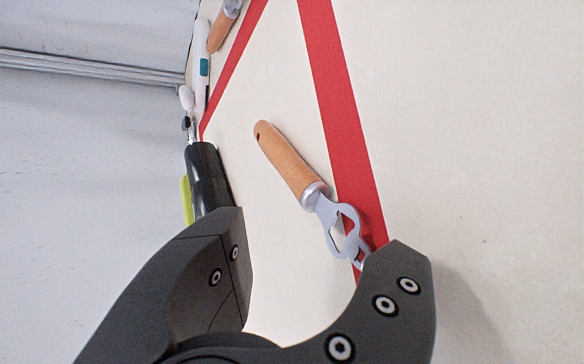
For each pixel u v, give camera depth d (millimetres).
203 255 105
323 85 210
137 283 88
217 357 67
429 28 133
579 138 89
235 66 394
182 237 112
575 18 89
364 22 170
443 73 128
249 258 161
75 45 659
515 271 106
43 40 629
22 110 636
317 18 213
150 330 74
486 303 115
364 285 87
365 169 174
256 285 357
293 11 245
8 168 599
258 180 336
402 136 149
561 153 93
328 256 214
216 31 405
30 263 566
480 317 118
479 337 118
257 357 67
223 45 445
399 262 101
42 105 658
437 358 136
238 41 378
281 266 289
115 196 674
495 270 112
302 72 236
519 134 103
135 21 615
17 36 607
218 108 489
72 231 621
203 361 66
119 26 623
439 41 129
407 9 143
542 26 96
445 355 132
